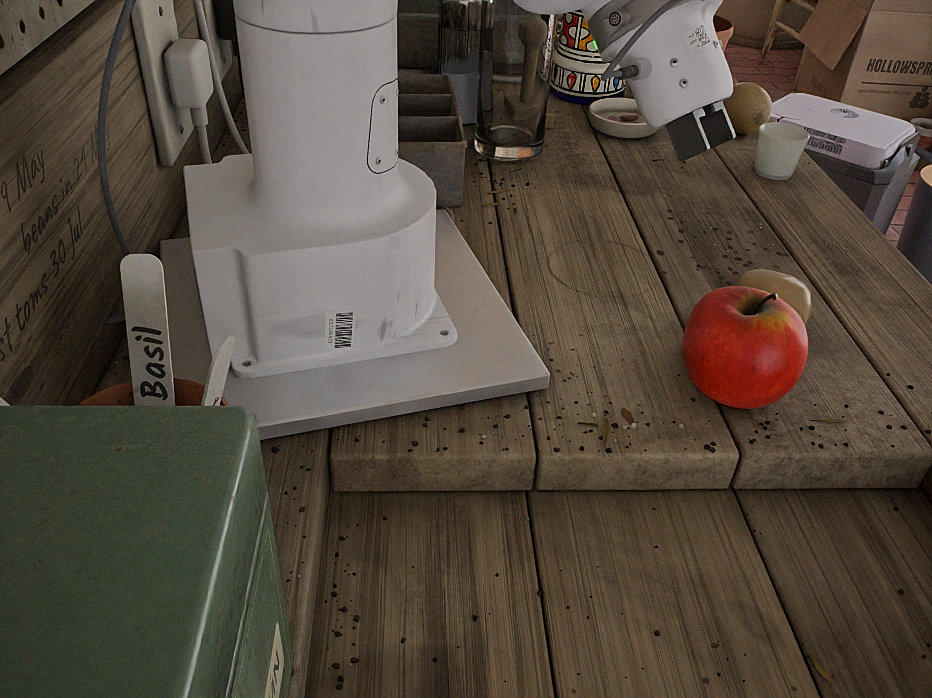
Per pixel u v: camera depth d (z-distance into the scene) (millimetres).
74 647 175
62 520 203
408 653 356
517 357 461
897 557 411
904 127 2022
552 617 374
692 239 613
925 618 382
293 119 390
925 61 2996
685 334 452
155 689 168
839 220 650
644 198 666
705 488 438
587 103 832
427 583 386
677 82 460
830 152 1972
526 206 645
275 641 274
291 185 413
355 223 423
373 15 374
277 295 414
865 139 1940
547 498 433
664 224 630
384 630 364
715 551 409
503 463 419
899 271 588
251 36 376
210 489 214
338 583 383
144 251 529
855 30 2953
